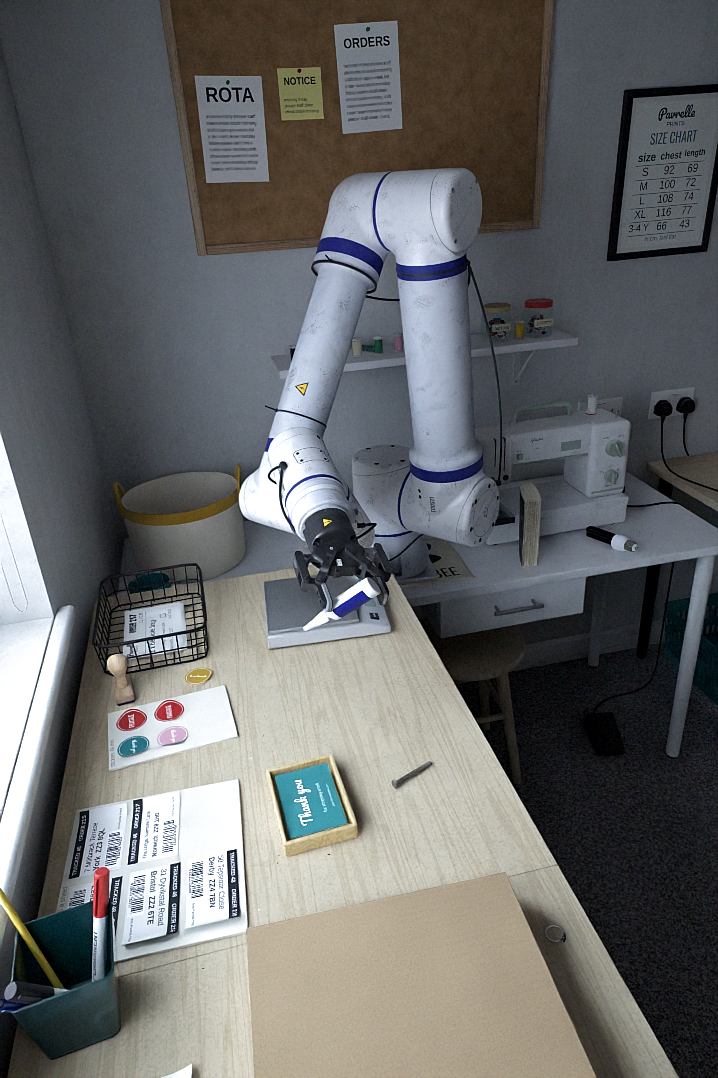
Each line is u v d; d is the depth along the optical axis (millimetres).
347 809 940
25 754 920
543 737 2310
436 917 765
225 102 1675
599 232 2018
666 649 2610
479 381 2123
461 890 792
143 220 1750
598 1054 692
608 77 1855
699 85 1897
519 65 1784
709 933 1717
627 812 2034
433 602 1708
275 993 705
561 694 2488
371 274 1356
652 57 1860
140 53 1615
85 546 1577
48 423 1402
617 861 1897
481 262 1977
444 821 937
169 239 1780
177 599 1467
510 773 2182
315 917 773
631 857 1906
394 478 1639
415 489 1586
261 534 2031
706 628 2741
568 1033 661
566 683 2539
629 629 2657
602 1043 700
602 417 1887
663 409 2262
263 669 1244
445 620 1754
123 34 1594
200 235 1771
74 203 1704
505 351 1910
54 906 861
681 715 2119
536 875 861
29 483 1188
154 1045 720
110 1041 726
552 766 2199
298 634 1281
